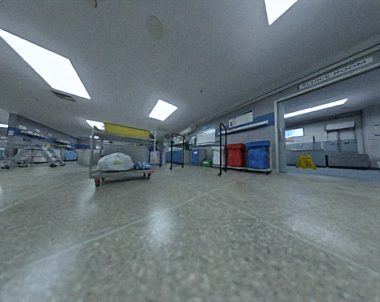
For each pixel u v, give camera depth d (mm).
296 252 279
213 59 1382
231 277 219
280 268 238
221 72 1591
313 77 1487
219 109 2811
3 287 198
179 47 1235
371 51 1126
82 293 191
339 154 2705
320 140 3296
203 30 1068
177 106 2669
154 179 1170
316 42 1168
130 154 1689
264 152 1649
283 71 1561
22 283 205
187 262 249
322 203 586
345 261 255
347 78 1298
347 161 2603
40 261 248
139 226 376
